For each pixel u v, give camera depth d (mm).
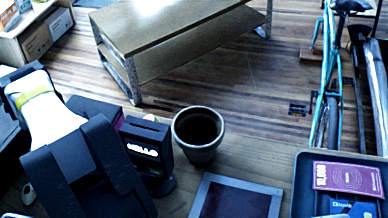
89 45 2865
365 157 596
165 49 2349
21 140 768
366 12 2128
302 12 2625
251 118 1857
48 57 2828
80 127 314
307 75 2028
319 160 623
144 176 699
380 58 1747
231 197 612
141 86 2305
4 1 2737
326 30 1807
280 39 2403
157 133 569
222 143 736
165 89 2230
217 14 2128
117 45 2030
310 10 2622
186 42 2368
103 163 295
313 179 585
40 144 311
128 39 2061
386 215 484
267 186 610
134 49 1961
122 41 2056
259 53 2328
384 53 1917
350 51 2041
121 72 2231
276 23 2582
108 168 295
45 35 2892
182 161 719
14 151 748
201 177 673
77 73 2568
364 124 1589
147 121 598
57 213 272
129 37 2078
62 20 3082
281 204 571
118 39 2083
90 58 2703
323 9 2591
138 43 2005
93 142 299
